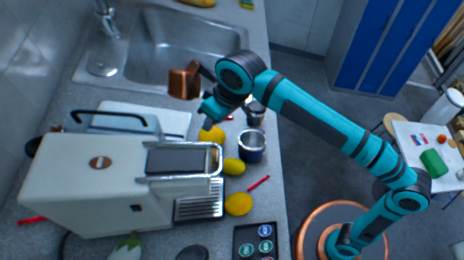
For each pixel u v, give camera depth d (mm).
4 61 526
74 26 757
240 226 709
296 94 525
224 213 690
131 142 492
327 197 1900
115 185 444
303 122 551
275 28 2302
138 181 456
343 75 2462
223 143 829
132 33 875
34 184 394
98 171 442
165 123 757
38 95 616
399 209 745
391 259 1890
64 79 697
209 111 539
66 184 412
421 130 1778
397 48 2361
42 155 417
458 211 2593
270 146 912
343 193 1993
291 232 1626
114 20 806
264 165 860
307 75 2547
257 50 1147
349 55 2267
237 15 1207
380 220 836
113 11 819
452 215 2512
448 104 2730
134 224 553
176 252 618
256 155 805
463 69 3448
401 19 2094
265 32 1244
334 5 2275
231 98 536
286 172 1840
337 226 1307
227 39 1171
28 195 384
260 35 1213
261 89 504
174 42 1108
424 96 3596
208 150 559
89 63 746
